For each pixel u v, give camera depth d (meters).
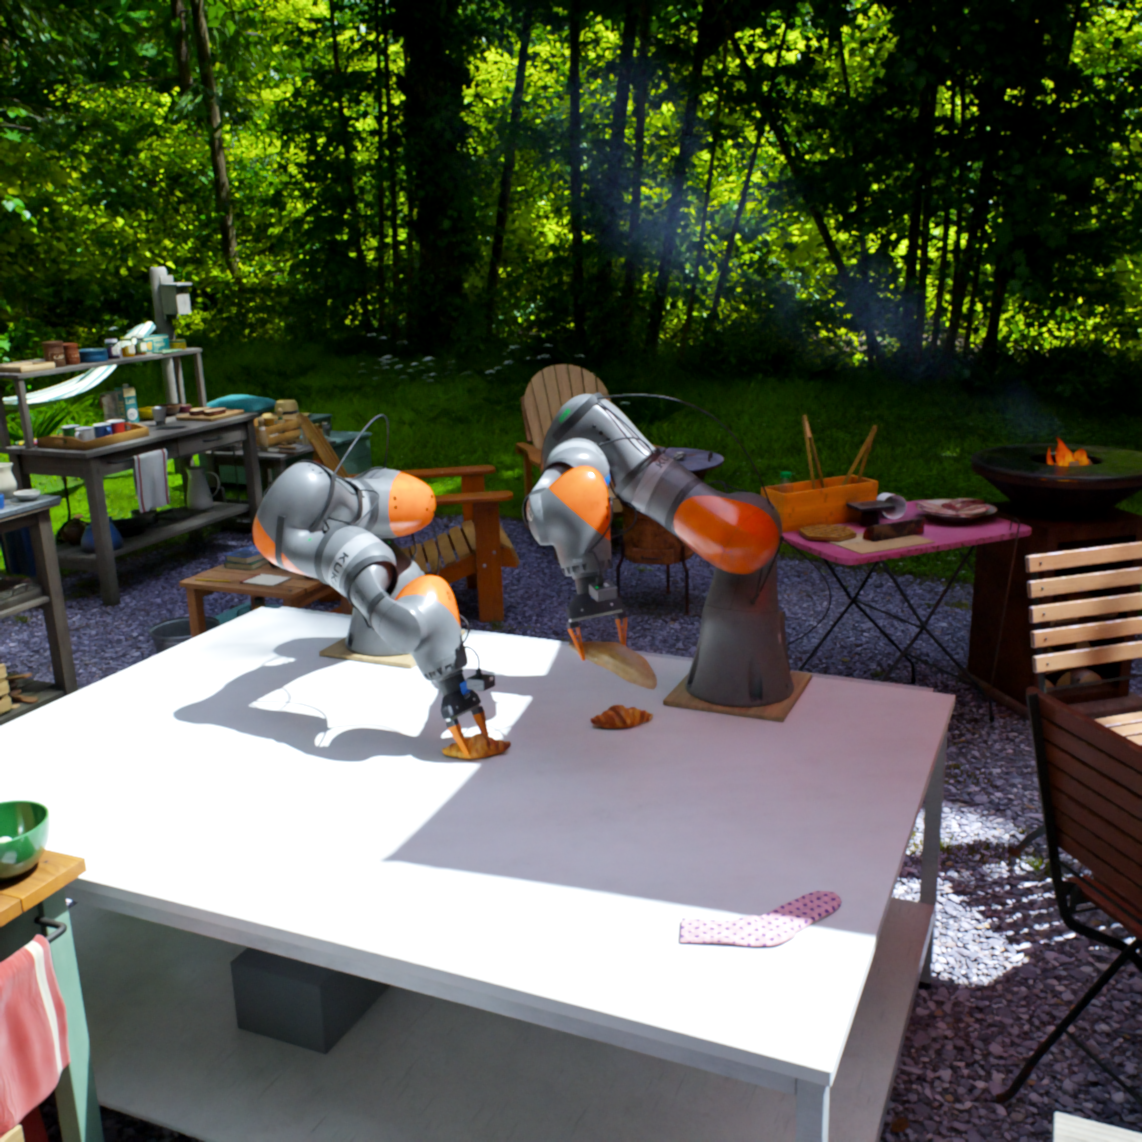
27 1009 1.735
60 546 6.059
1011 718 4.241
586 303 14.357
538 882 1.891
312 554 2.408
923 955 2.545
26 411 5.695
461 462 9.072
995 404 11.023
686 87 11.861
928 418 10.551
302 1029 2.269
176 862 1.986
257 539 2.482
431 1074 2.200
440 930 1.769
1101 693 4.273
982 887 3.201
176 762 2.366
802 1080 1.489
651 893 1.850
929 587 5.788
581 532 2.200
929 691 2.621
